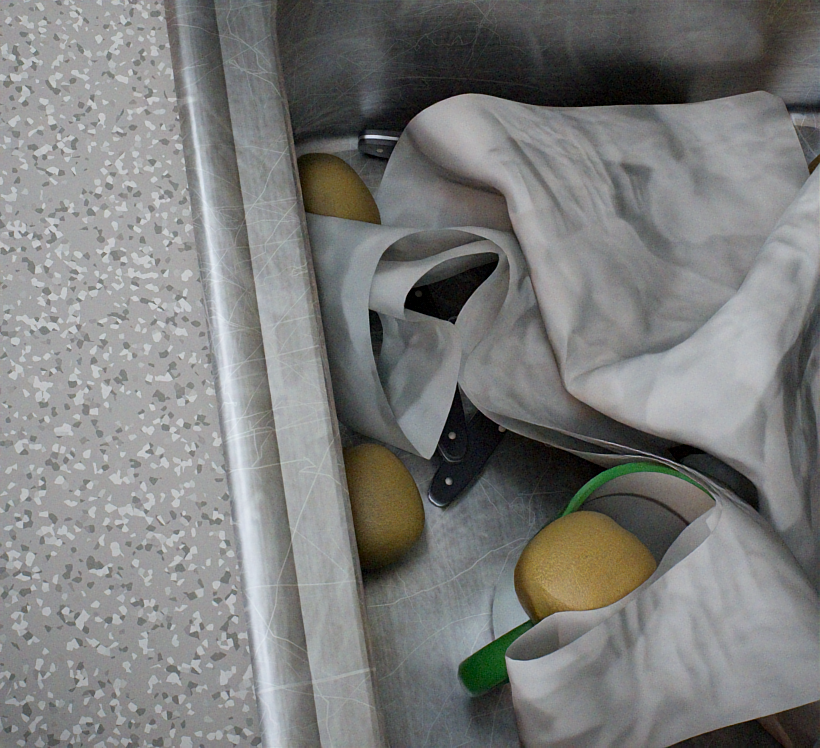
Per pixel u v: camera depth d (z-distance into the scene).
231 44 0.690
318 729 0.599
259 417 0.635
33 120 0.664
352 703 0.605
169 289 0.650
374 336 0.844
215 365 0.641
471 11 0.803
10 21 0.677
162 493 0.621
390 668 0.787
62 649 0.594
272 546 0.618
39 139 0.661
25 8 0.680
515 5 0.806
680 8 0.833
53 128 0.664
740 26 0.857
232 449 0.629
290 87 0.816
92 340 0.636
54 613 0.598
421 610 0.799
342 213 0.815
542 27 0.826
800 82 0.916
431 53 0.828
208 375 0.640
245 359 0.641
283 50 0.775
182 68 0.681
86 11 0.685
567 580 0.676
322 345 0.654
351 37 0.804
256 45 0.692
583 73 0.869
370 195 0.832
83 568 0.605
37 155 0.659
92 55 0.679
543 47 0.841
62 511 0.611
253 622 0.608
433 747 0.777
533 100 0.883
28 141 0.660
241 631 0.609
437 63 0.837
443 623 0.799
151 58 0.684
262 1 0.700
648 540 0.804
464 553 0.813
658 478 0.749
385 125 0.878
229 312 0.647
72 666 0.593
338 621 0.614
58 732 0.584
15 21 0.677
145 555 0.611
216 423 0.634
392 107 0.864
